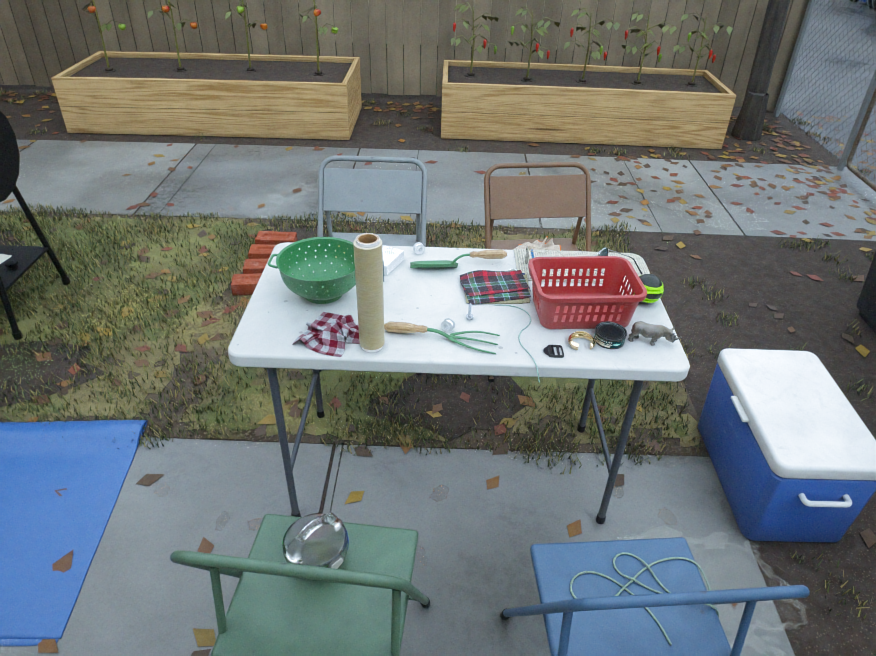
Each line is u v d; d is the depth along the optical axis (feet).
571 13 17.611
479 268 6.762
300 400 8.582
